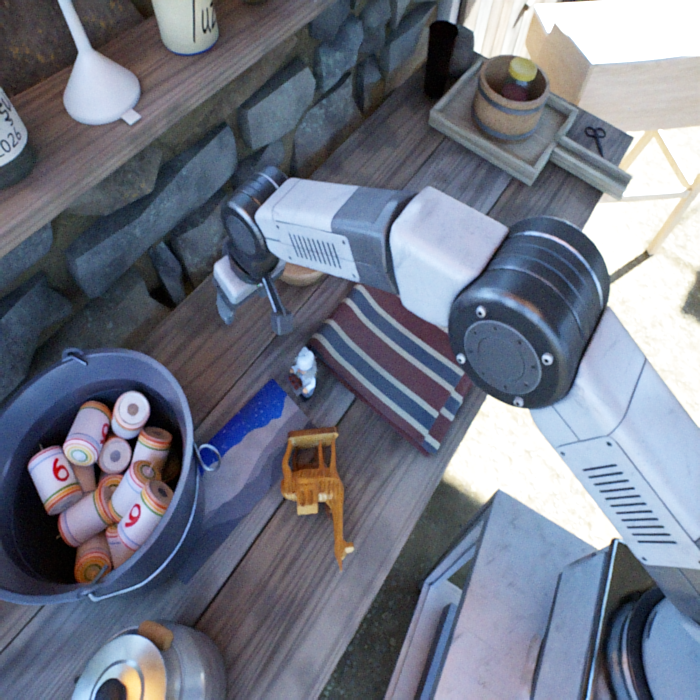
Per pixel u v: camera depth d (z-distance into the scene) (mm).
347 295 1038
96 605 779
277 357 1000
